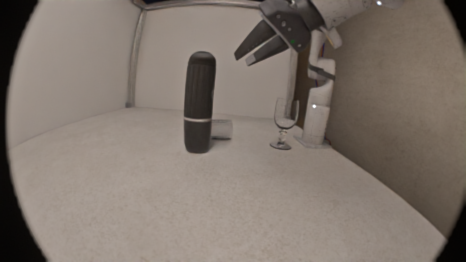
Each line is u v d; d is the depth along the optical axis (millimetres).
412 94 348
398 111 448
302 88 1628
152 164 270
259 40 207
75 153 200
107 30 485
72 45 276
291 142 533
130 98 881
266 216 182
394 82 463
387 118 526
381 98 570
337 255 102
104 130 387
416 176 287
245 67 921
